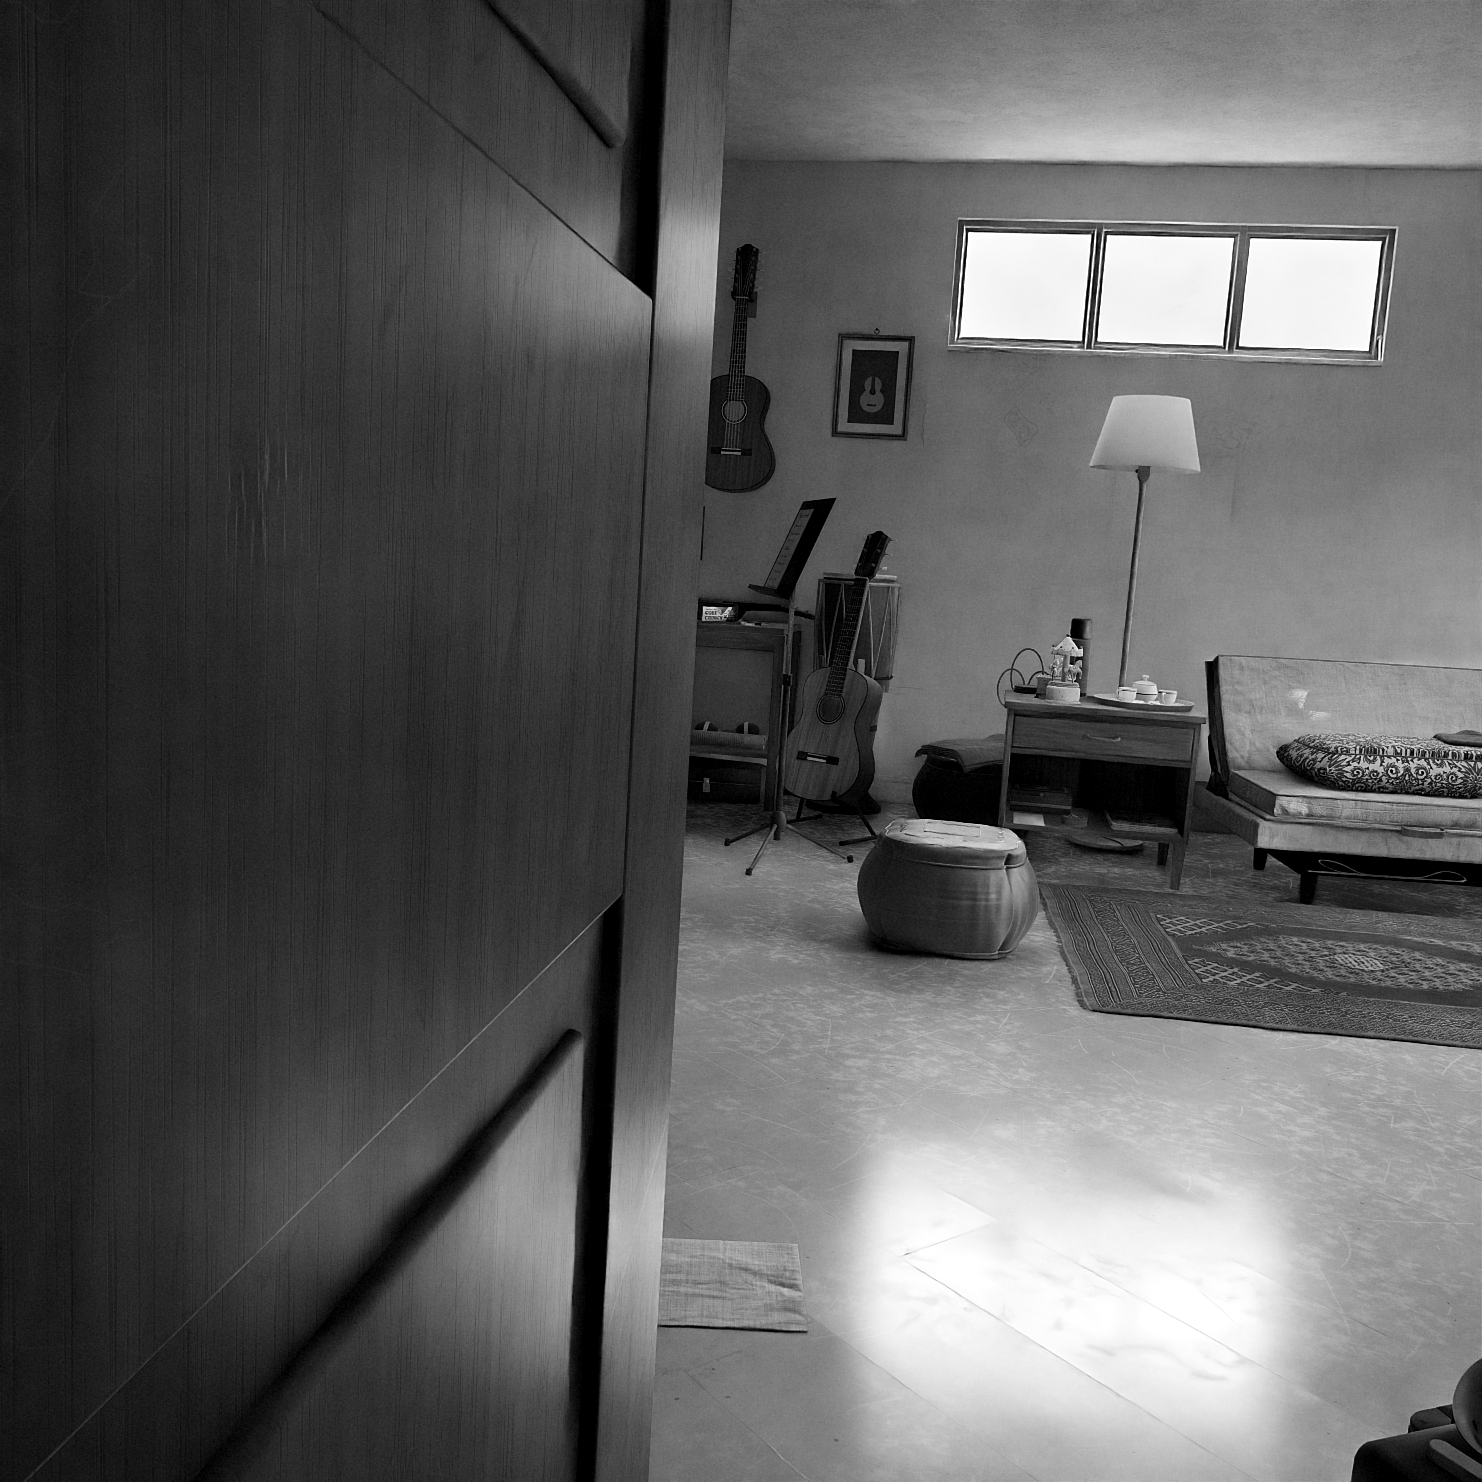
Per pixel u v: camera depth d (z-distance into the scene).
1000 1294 1.897
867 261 5.445
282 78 0.206
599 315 0.389
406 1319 0.305
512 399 0.321
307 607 0.227
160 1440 0.216
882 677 5.318
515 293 0.317
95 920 0.177
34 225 0.155
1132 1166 2.334
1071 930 3.818
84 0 0.160
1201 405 5.291
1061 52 4.131
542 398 0.343
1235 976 3.472
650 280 0.452
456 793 0.305
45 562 0.161
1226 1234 2.113
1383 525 5.228
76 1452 0.193
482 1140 0.361
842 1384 1.668
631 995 0.505
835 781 4.826
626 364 0.423
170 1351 0.216
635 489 0.448
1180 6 3.745
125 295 0.172
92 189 0.164
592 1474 0.511
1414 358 5.137
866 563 4.957
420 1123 0.318
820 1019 2.976
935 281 5.409
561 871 0.397
